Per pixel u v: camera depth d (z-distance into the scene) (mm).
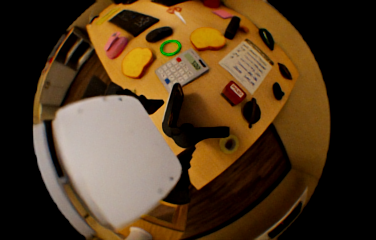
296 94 416
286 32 181
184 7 370
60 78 921
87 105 64
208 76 352
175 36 368
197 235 1018
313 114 309
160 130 364
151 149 94
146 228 387
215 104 348
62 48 664
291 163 828
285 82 315
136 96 148
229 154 339
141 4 406
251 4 199
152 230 383
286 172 876
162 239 376
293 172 753
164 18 378
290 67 307
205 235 942
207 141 348
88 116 60
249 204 990
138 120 102
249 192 1001
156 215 1110
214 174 343
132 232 355
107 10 464
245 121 333
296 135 594
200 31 336
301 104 406
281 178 887
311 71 182
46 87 633
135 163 72
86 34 994
